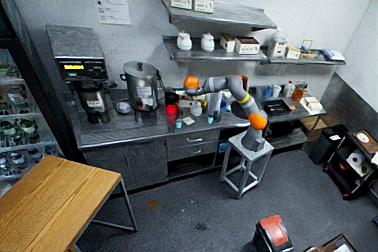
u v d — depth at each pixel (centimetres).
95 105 194.2
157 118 236.8
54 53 155.5
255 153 267.9
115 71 221.3
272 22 242.3
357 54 351.9
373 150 342.8
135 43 212.7
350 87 375.3
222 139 287.1
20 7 161.3
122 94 237.2
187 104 259.2
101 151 209.3
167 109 243.4
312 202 357.0
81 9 177.7
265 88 321.7
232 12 224.5
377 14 314.9
